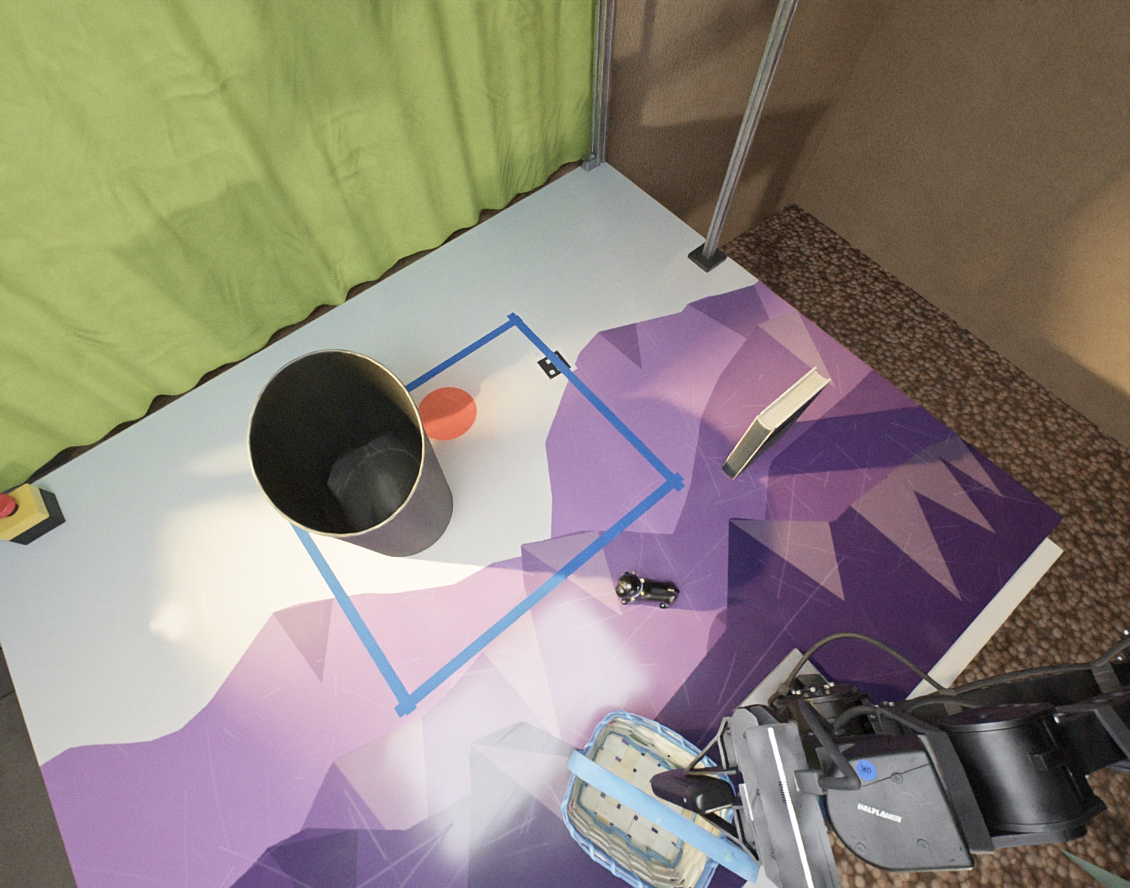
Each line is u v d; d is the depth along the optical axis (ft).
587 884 2.223
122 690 2.586
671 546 2.830
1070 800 1.086
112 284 2.654
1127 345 5.434
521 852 2.275
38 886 4.463
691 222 6.413
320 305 3.966
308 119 2.675
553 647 2.626
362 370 2.326
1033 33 4.725
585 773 1.749
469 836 2.303
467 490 2.994
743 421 3.143
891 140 6.191
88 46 2.000
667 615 2.679
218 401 3.285
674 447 3.080
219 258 2.926
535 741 2.453
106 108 2.176
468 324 3.498
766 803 1.088
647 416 3.172
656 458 3.051
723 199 3.234
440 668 2.597
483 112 3.278
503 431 3.150
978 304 6.420
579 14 3.248
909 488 2.940
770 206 7.422
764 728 1.116
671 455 3.059
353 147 2.961
